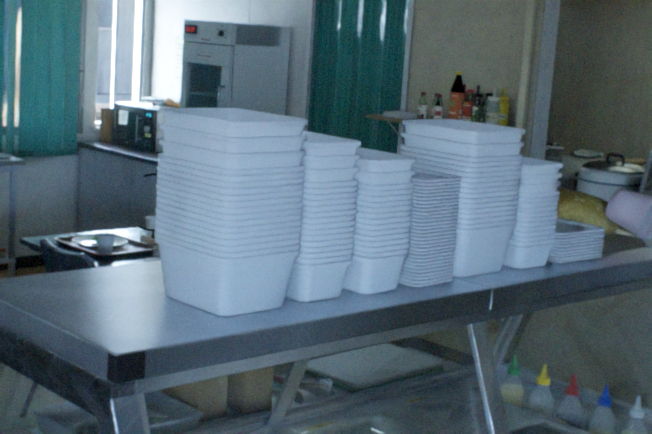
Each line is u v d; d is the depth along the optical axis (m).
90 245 4.996
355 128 6.642
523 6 5.661
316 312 1.821
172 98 7.980
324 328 1.796
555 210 2.294
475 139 2.092
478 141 2.097
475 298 2.054
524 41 5.551
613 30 9.904
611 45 9.929
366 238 1.927
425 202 2.013
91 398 1.586
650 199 2.577
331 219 1.861
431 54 6.139
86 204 7.840
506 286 2.115
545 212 2.266
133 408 1.568
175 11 7.882
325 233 1.855
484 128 2.264
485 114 5.759
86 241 5.146
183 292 1.811
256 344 1.700
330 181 1.853
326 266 1.871
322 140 1.956
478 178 2.104
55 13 7.471
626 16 9.798
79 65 7.776
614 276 2.372
